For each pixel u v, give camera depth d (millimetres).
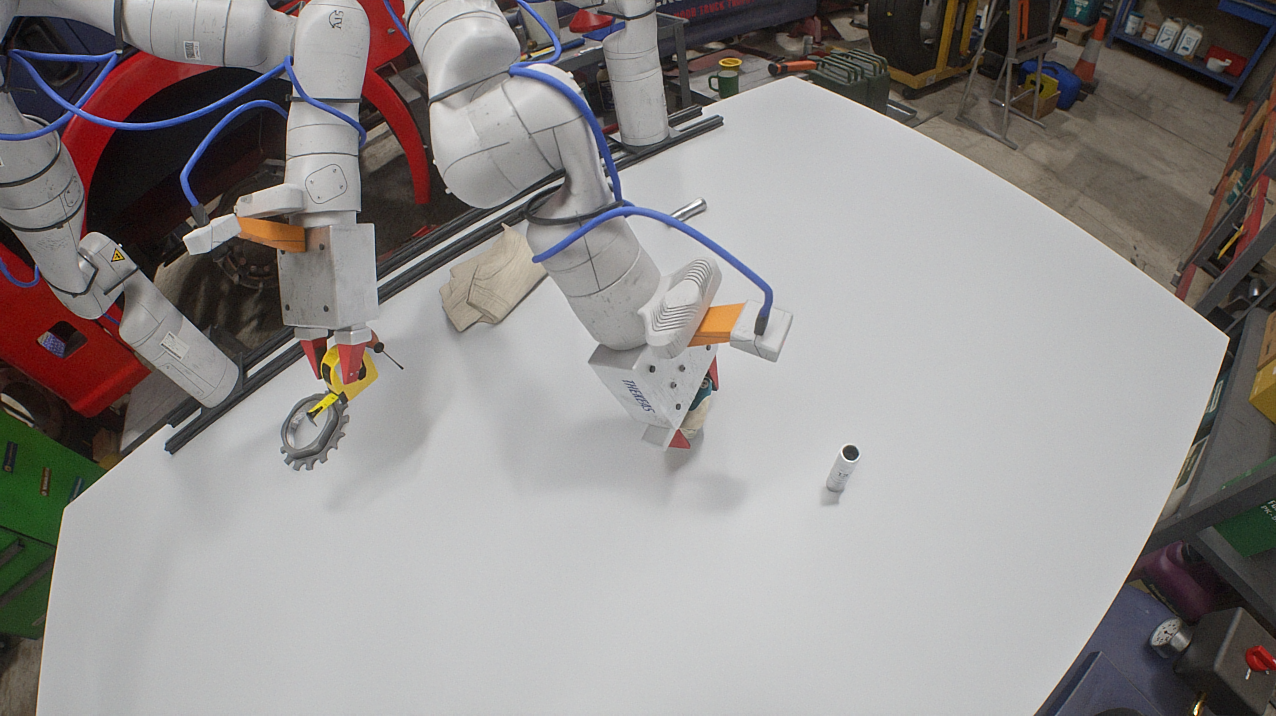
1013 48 1801
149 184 1289
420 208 2486
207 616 457
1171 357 471
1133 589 583
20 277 955
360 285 396
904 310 588
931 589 395
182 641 437
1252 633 353
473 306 669
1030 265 602
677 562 455
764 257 675
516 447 555
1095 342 509
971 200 700
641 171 844
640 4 639
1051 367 503
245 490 567
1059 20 2547
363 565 488
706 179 803
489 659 417
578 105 267
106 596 480
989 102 2498
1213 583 615
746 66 1877
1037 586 369
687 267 377
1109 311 533
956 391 510
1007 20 2371
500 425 575
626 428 550
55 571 513
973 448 467
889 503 453
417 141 1718
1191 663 390
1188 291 1300
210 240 275
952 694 334
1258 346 710
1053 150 2137
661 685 388
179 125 1250
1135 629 516
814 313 605
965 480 449
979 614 369
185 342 563
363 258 395
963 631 364
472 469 545
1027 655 335
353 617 451
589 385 590
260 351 708
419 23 277
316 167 349
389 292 743
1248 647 346
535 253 342
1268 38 1975
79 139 892
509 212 795
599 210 314
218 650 430
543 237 326
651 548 467
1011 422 474
